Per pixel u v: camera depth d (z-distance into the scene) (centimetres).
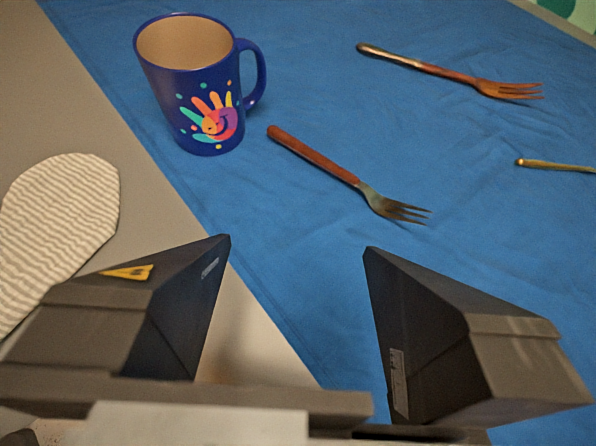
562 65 44.5
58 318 6.2
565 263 27.3
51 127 28.7
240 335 21.4
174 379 8.8
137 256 23.4
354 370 21.0
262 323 22.0
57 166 26.2
